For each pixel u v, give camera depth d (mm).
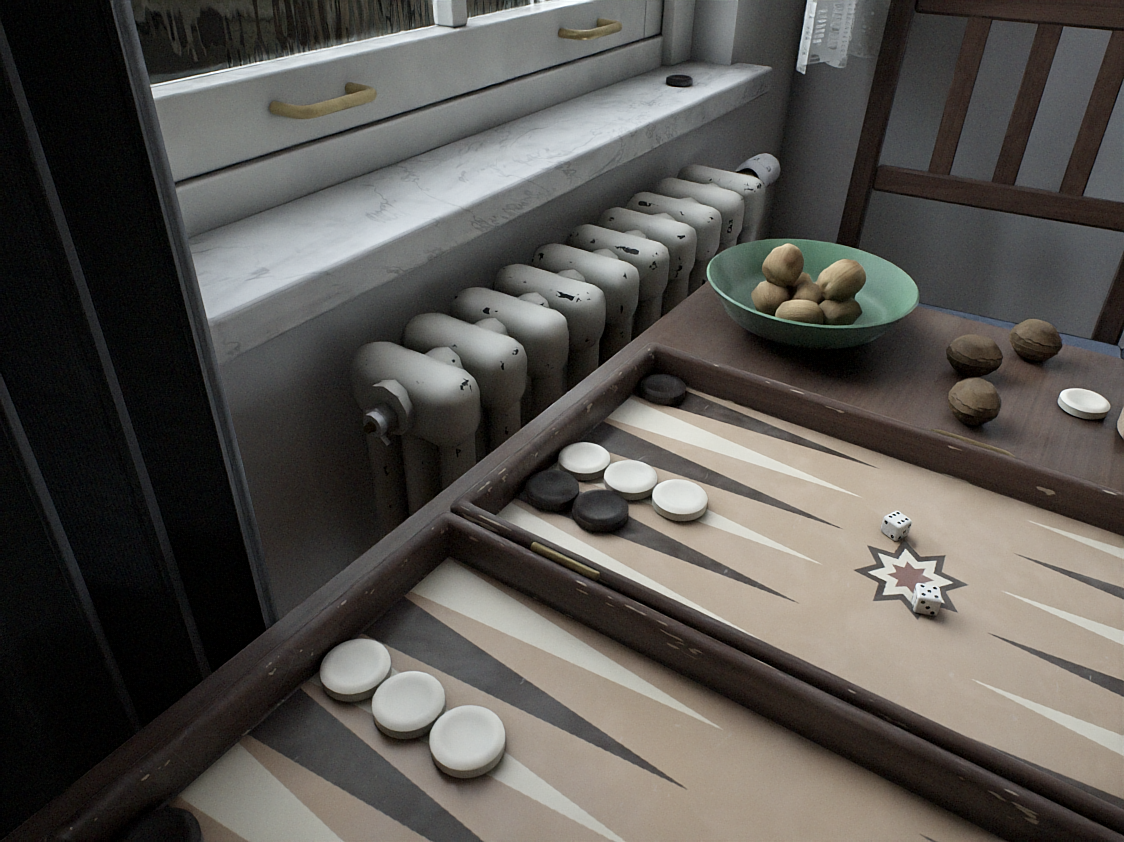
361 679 402
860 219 1212
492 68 874
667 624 411
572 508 517
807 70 1345
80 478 409
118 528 423
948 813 358
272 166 679
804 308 683
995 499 531
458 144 838
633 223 886
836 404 576
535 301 747
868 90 1309
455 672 414
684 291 903
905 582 470
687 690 408
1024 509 524
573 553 451
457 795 361
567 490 520
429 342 682
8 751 423
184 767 359
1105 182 1192
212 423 442
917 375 671
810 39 1083
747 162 1092
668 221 879
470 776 366
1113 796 366
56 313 357
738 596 459
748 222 1010
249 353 625
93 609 448
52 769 448
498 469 509
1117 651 432
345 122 736
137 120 358
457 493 541
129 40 367
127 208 381
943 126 1131
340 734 385
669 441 577
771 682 386
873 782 370
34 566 396
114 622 466
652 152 1048
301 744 380
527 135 867
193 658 467
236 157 657
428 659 421
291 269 591
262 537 697
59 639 421
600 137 866
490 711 388
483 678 412
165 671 482
